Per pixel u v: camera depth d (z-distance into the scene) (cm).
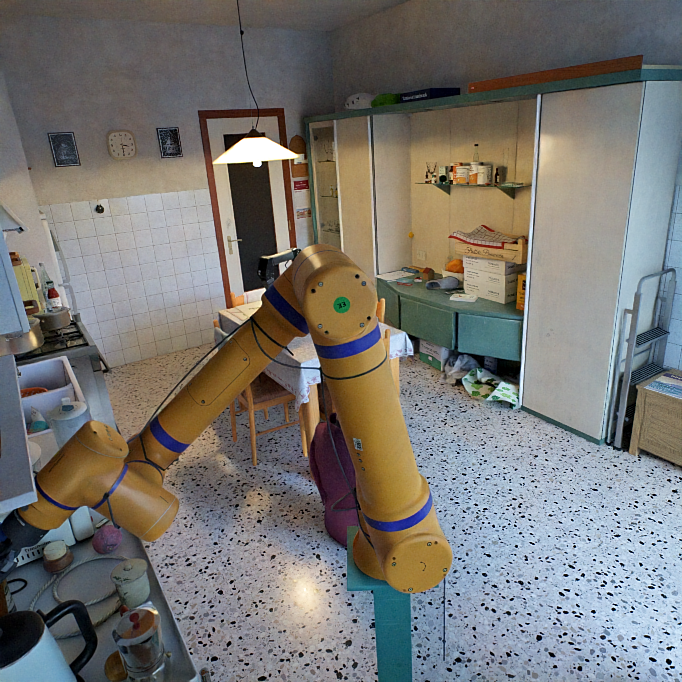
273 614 223.4
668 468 300.0
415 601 225.1
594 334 309.0
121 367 493.1
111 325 483.8
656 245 299.5
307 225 565.8
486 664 196.6
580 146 288.6
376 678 194.1
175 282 505.0
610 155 276.0
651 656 195.5
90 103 430.1
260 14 437.8
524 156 367.7
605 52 307.4
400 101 405.3
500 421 359.7
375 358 98.9
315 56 521.3
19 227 268.9
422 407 384.9
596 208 289.4
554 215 312.3
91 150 439.2
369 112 427.2
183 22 447.8
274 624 218.7
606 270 293.2
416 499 111.4
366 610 222.4
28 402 240.8
